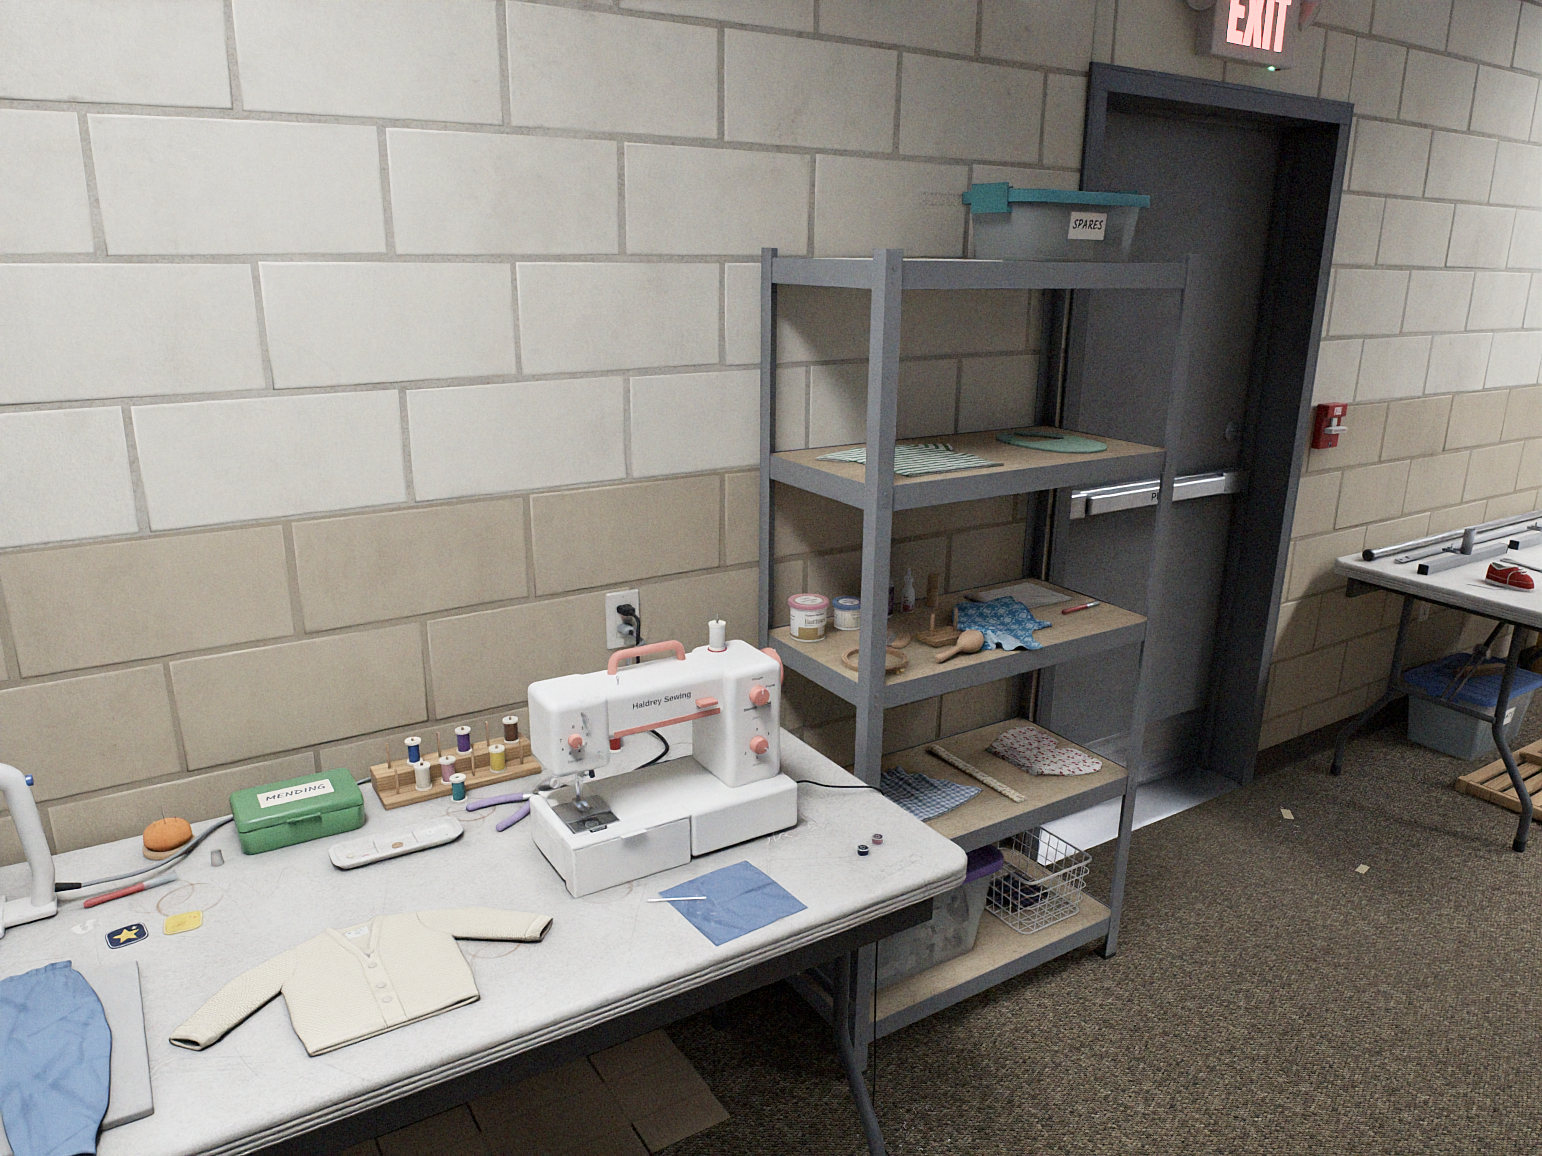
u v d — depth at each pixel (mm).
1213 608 3442
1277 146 3042
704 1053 2307
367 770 1922
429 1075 1257
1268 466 3248
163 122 1514
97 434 1569
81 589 1609
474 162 1755
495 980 1390
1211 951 2661
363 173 1671
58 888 1511
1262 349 3191
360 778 1919
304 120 1609
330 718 1862
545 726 1555
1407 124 3095
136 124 1497
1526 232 3615
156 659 1691
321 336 1699
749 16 1941
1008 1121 2130
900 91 2153
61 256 1491
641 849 1608
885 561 1918
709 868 1652
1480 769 3540
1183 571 3307
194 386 1622
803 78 2031
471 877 1619
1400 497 3597
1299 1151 2056
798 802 1854
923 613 2409
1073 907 2633
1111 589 3143
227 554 1707
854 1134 2096
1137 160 2762
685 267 2003
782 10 1973
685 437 2094
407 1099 1300
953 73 2208
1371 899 2880
